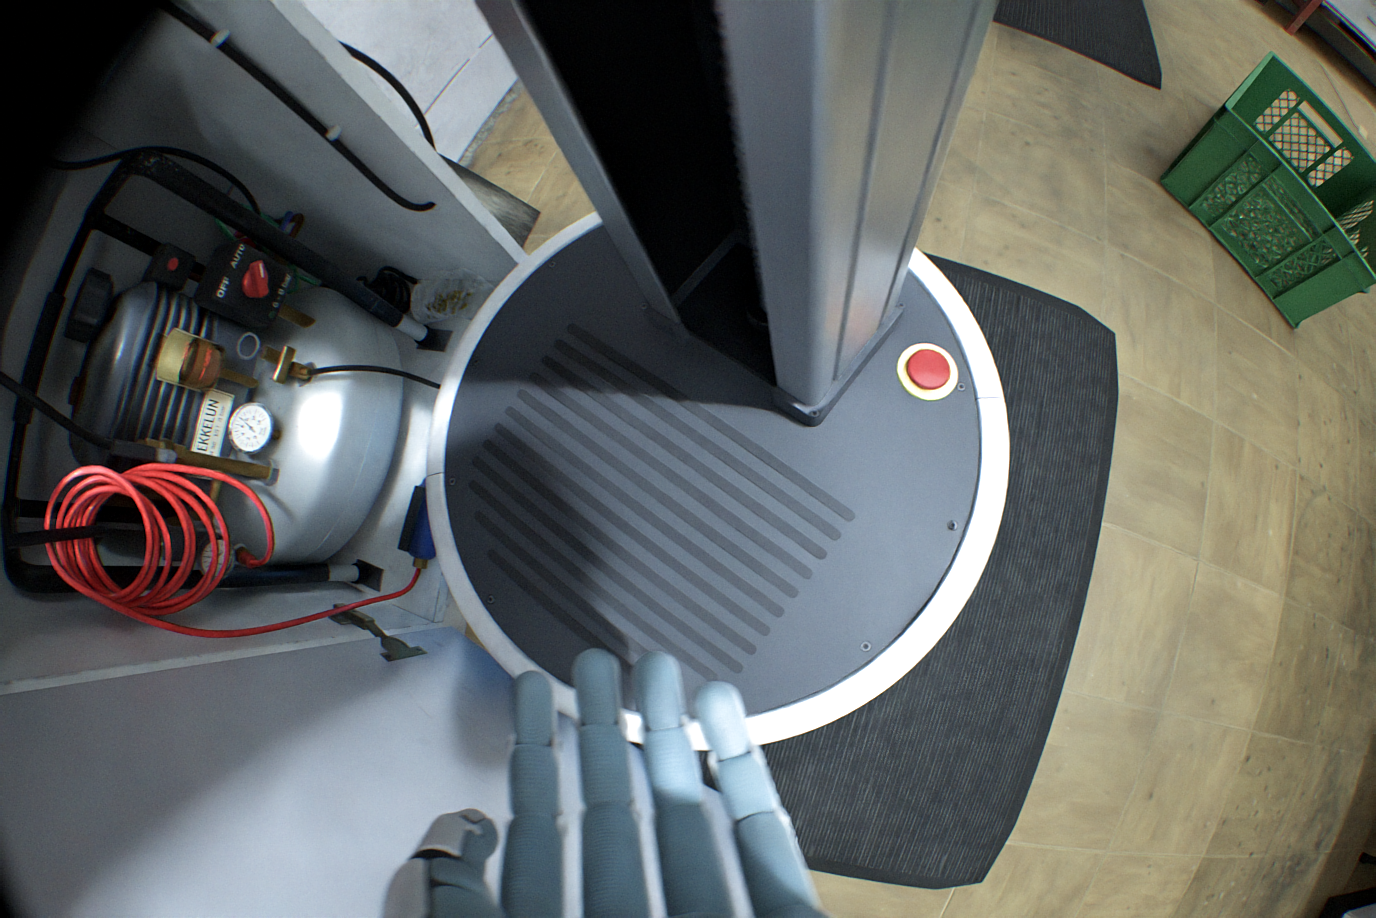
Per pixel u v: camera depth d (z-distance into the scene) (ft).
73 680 0.290
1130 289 2.143
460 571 1.316
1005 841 2.153
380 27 1.009
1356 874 2.102
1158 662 2.146
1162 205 2.134
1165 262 2.137
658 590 1.310
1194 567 2.141
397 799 0.841
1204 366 2.136
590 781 0.447
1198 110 2.118
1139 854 2.148
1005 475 1.304
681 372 1.308
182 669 0.593
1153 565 2.146
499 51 1.847
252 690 0.747
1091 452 2.131
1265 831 2.128
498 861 0.879
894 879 2.154
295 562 1.347
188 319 0.678
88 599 0.466
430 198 1.101
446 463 1.320
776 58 0.283
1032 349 2.138
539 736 0.445
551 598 1.315
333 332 1.169
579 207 2.188
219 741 0.565
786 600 1.305
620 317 1.311
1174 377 2.141
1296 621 2.127
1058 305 2.135
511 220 2.040
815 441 1.303
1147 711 2.146
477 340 1.321
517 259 1.551
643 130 0.683
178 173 0.343
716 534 1.303
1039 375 2.134
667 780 0.446
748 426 1.306
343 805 0.713
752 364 1.268
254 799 0.543
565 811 1.190
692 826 0.412
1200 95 2.115
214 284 0.644
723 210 1.097
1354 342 2.105
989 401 1.293
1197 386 2.138
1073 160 2.144
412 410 1.737
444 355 1.734
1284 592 2.129
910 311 1.298
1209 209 2.103
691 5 0.489
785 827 0.402
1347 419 2.112
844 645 1.303
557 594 1.314
